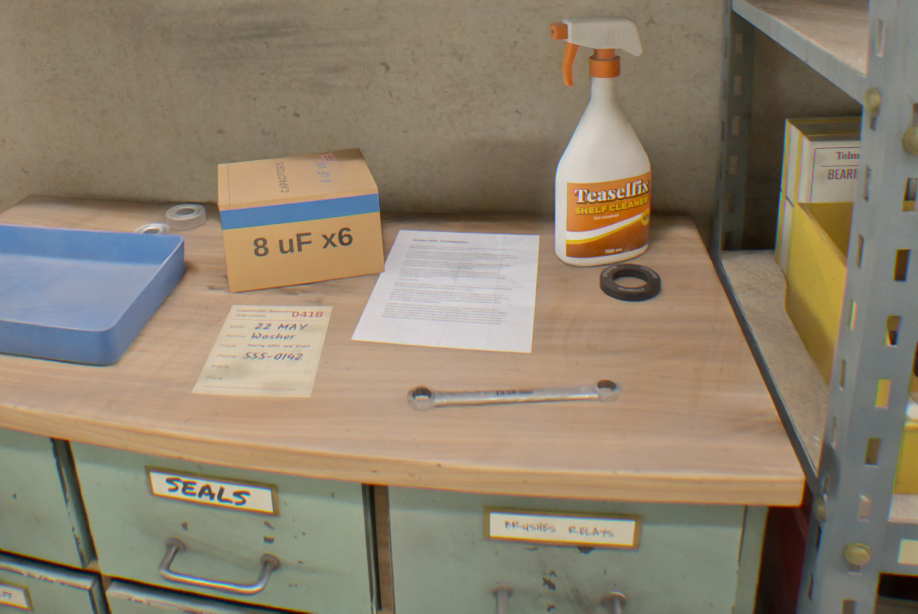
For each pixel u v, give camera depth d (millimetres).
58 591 691
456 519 567
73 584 685
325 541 600
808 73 863
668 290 748
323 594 613
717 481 499
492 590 571
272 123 1030
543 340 689
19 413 633
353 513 587
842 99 859
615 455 532
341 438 581
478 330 715
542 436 563
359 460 561
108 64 1070
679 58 896
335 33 987
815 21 650
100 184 1112
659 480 509
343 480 569
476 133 970
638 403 586
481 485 542
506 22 936
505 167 969
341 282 828
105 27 1061
